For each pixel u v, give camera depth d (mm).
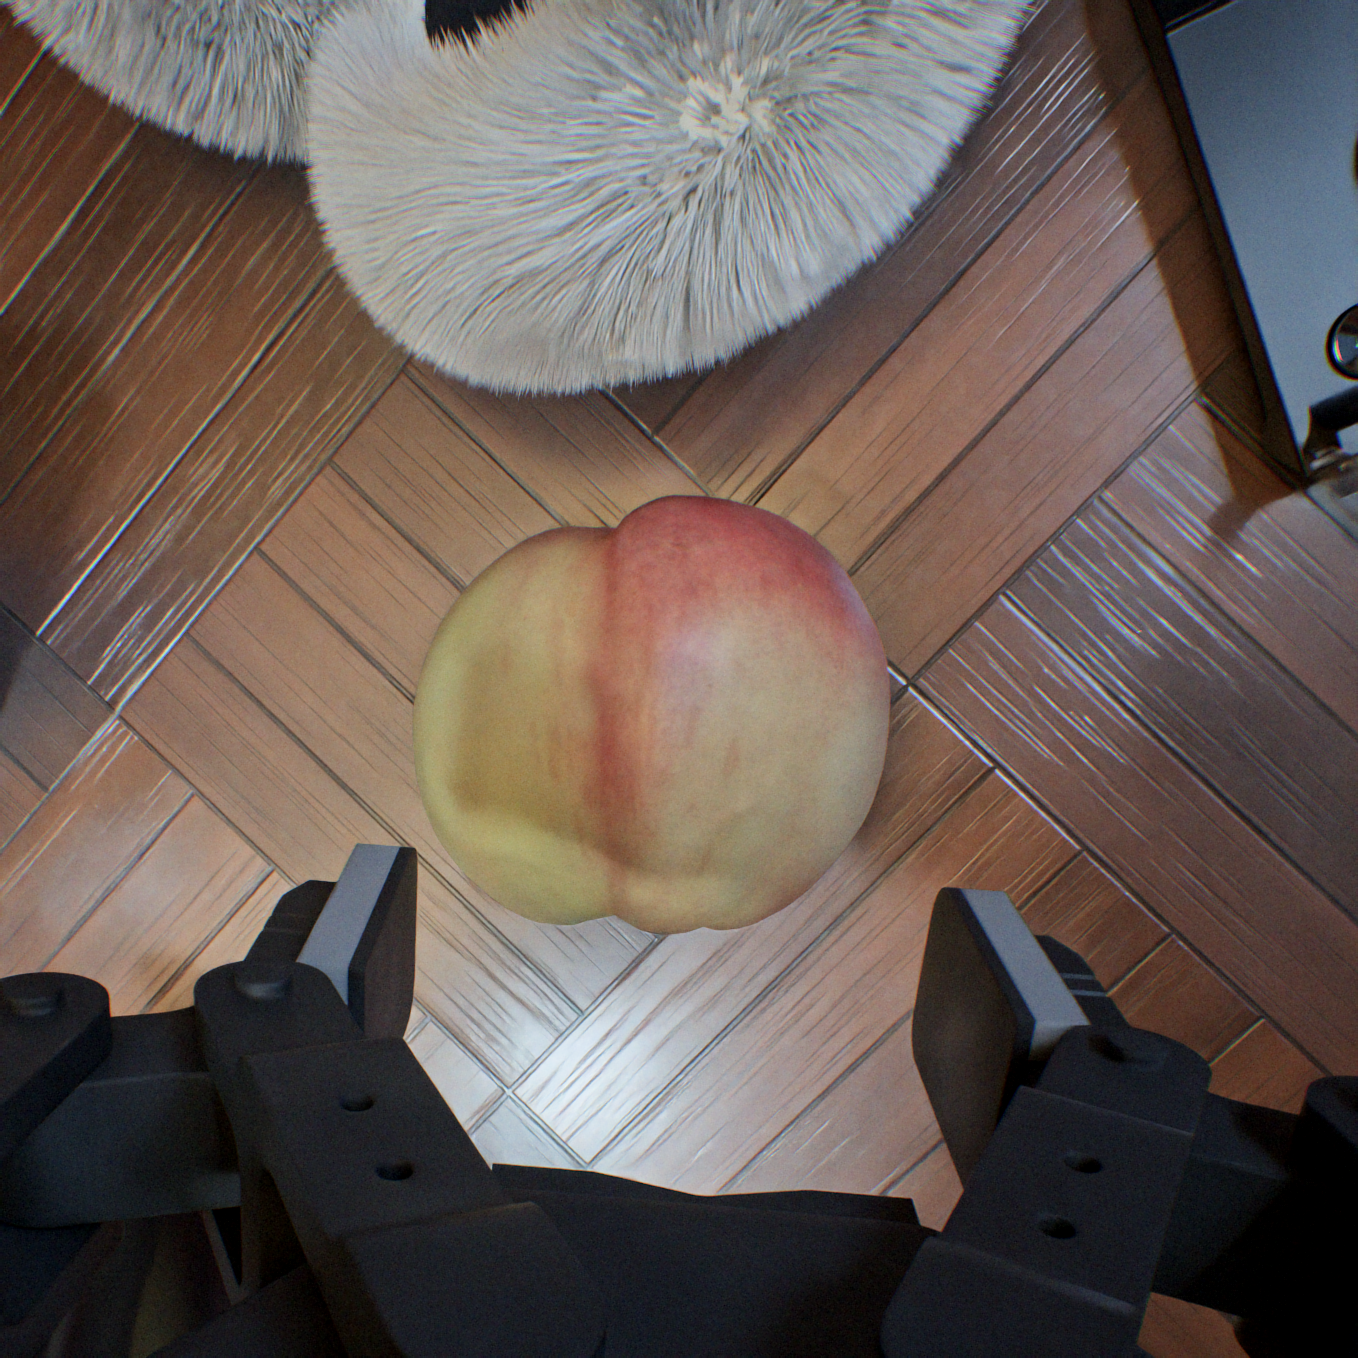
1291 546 277
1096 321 277
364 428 301
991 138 275
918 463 285
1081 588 284
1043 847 292
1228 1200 121
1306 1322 122
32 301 308
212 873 320
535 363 239
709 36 202
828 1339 90
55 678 319
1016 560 285
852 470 287
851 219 222
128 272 304
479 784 241
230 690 314
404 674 307
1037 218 276
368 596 306
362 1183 92
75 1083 119
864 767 240
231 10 246
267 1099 100
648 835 226
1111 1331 79
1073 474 281
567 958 310
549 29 208
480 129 214
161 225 302
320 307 299
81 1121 122
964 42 205
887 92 203
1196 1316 301
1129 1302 85
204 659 314
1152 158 272
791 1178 310
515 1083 316
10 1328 114
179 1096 124
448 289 236
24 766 324
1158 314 275
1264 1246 121
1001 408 282
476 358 250
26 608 318
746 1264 96
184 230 301
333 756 312
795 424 288
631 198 217
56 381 310
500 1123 318
